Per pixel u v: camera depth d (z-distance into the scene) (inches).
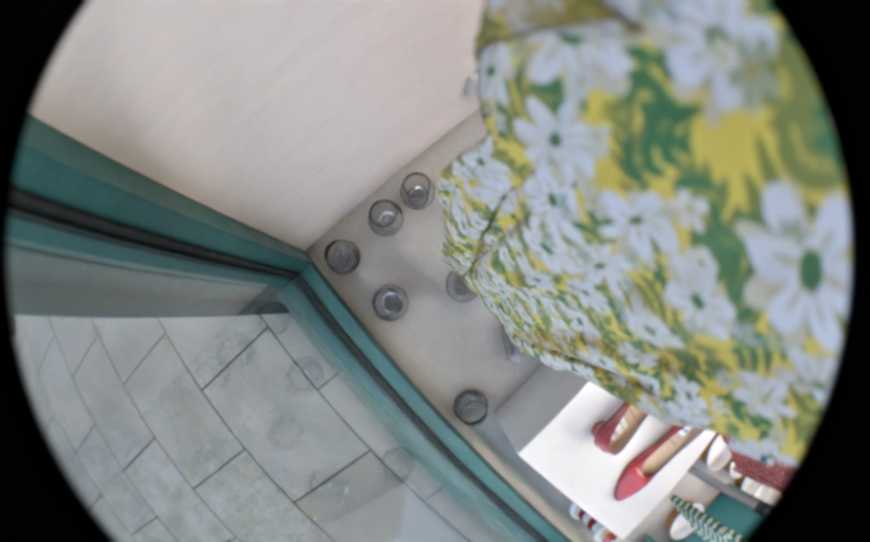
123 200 11.27
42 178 6.81
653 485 24.82
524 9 3.66
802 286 2.55
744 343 4.20
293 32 14.09
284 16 12.86
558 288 11.05
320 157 25.87
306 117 20.61
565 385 28.98
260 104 16.64
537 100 5.12
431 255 39.21
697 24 2.16
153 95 10.84
